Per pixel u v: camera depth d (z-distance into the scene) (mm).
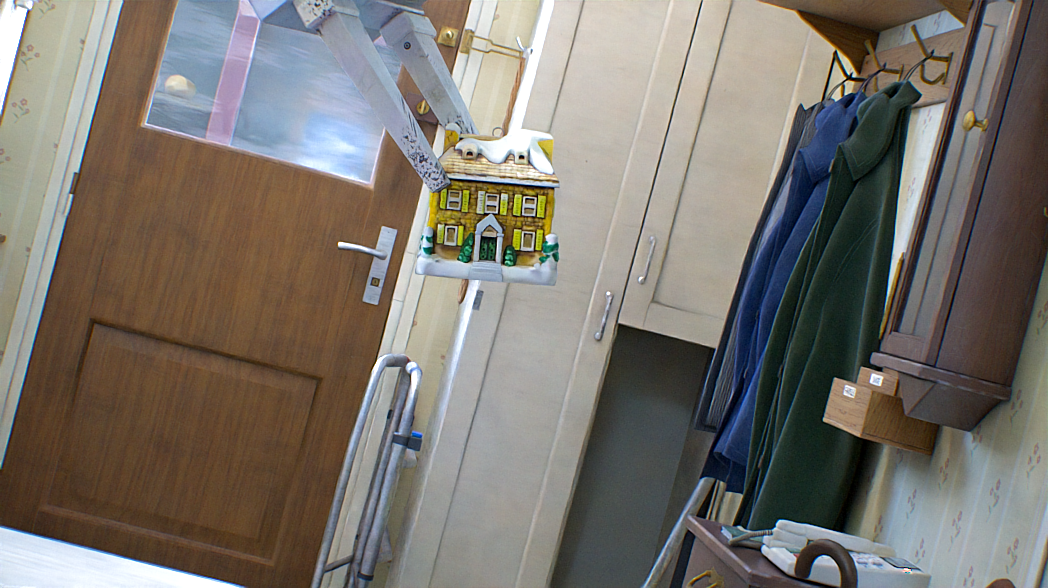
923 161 3980
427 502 4957
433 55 1085
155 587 1747
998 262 3145
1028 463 3001
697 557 3603
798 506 3800
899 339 3311
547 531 4982
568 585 5478
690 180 4982
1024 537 2940
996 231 3143
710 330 4993
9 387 5349
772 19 4982
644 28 4959
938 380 3134
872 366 3749
